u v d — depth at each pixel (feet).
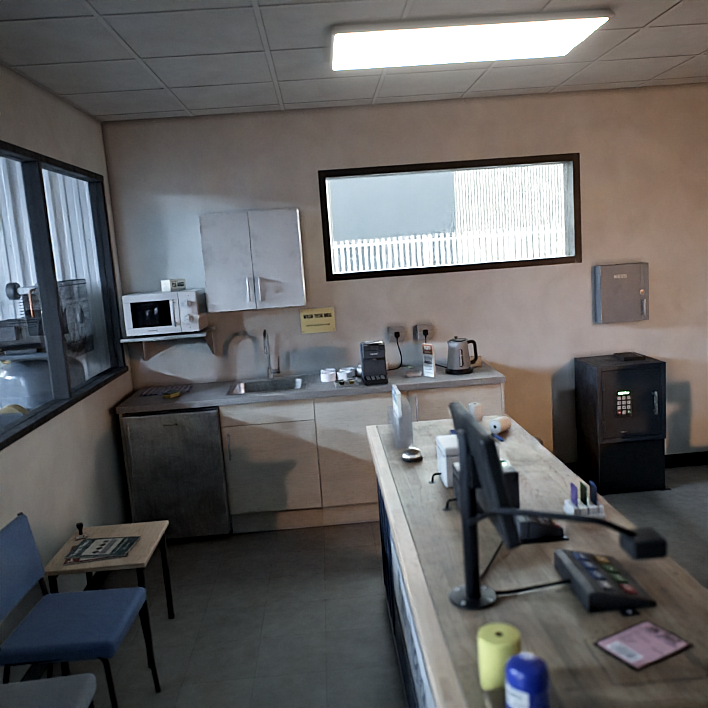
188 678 9.797
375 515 14.899
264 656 10.197
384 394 14.309
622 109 15.634
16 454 9.882
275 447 14.357
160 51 10.364
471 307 16.113
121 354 15.417
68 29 9.128
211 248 14.422
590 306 16.248
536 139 15.636
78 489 12.131
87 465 12.660
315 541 14.096
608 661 4.653
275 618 11.235
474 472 5.322
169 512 14.310
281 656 10.166
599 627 5.058
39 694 7.076
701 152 15.859
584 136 15.679
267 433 14.306
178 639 10.823
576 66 13.195
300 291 14.639
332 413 14.313
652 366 15.047
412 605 5.618
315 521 14.852
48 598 9.127
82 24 8.978
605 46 11.910
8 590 8.256
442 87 14.151
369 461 14.499
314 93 13.855
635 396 15.132
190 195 15.443
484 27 9.886
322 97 14.270
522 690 3.967
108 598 9.006
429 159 15.584
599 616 5.202
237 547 14.080
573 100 15.553
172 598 11.484
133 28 9.268
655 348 16.470
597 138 15.699
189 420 14.054
